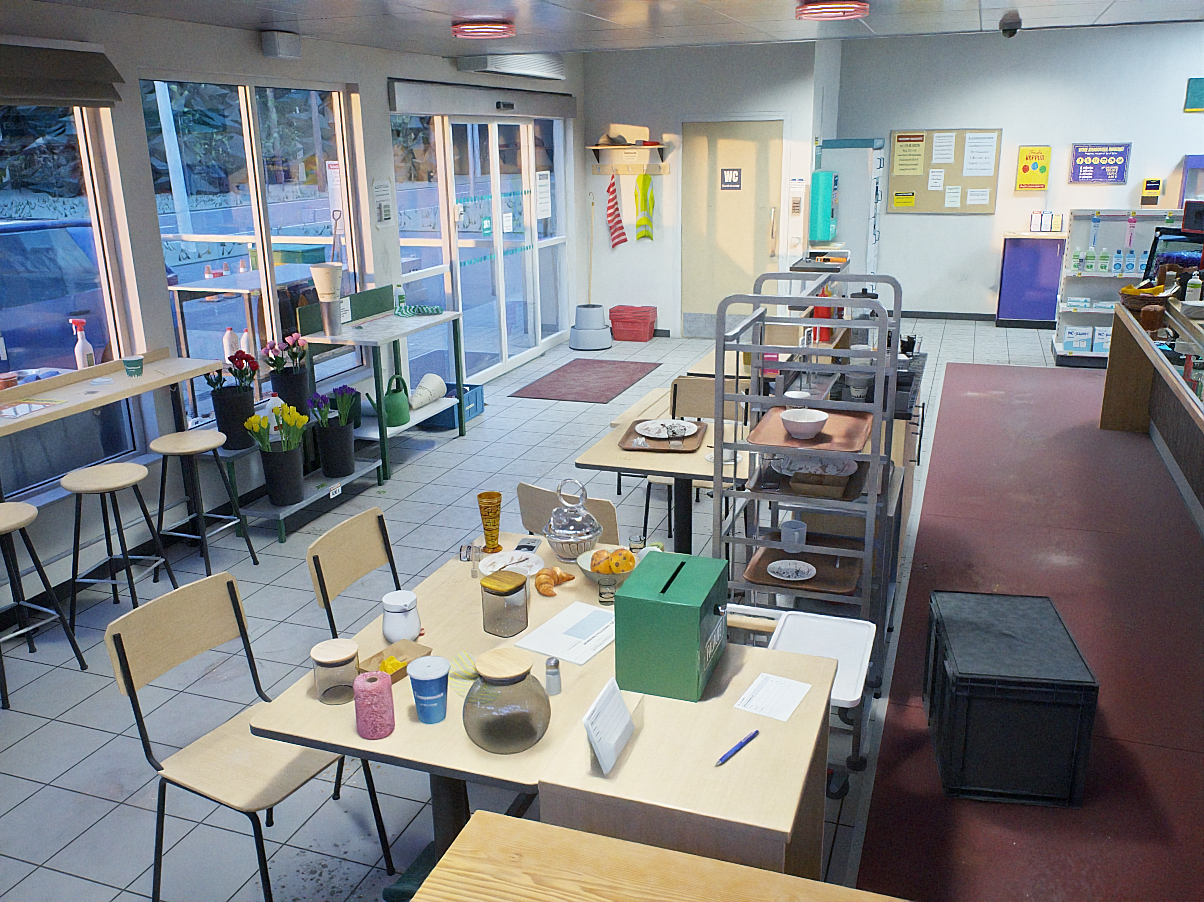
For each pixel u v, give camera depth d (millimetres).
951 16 5324
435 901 1335
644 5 4667
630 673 1983
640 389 8207
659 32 5873
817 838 2219
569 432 7037
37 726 3569
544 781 1724
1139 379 6724
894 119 10670
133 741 3468
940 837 2926
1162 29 9655
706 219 9865
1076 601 4378
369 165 6558
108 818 3073
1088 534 5102
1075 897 2688
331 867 2848
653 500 5688
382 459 6078
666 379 8532
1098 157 10121
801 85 9224
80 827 3034
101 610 4455
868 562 2816
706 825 1637
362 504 5705
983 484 5853
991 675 2960
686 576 2020
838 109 10779
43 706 3696
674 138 9734
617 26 5521
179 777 2504
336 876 2813
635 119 9821
